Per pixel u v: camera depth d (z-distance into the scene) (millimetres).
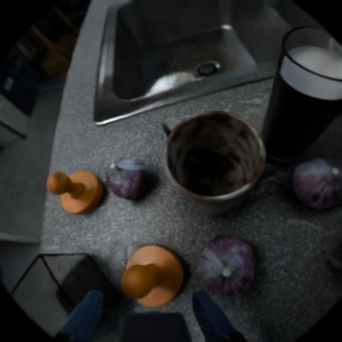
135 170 219
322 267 166
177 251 208
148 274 153
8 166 1733
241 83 272
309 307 155
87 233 242
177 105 288
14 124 1703
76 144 309
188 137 174
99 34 452
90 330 92
